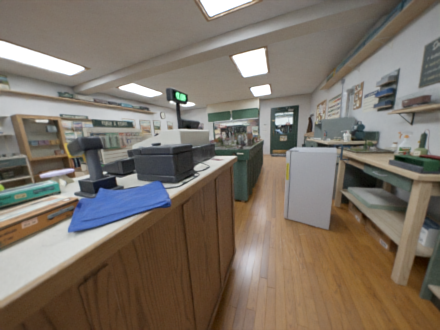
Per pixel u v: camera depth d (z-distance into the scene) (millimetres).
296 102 6450
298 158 1619
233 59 3051
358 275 1065
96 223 282
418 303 855
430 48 1330
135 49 2505
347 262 1178
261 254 1318
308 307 890
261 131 7243
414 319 783
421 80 1423
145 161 549
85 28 1945
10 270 189
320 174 1517
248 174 2307
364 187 1989
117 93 4803
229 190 1042
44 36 2019
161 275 417
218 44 2296
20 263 200
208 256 725
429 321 766
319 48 2783
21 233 247
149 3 1651
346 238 1441
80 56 2583
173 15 1845
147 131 6366
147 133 6369
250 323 831
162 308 422
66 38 2102
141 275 352
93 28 1958
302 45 2662
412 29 1535
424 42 1405
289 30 1996
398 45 1727
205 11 1814
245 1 1698
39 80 3345
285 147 6975
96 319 252
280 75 4067
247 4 1724
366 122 2364
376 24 2121
